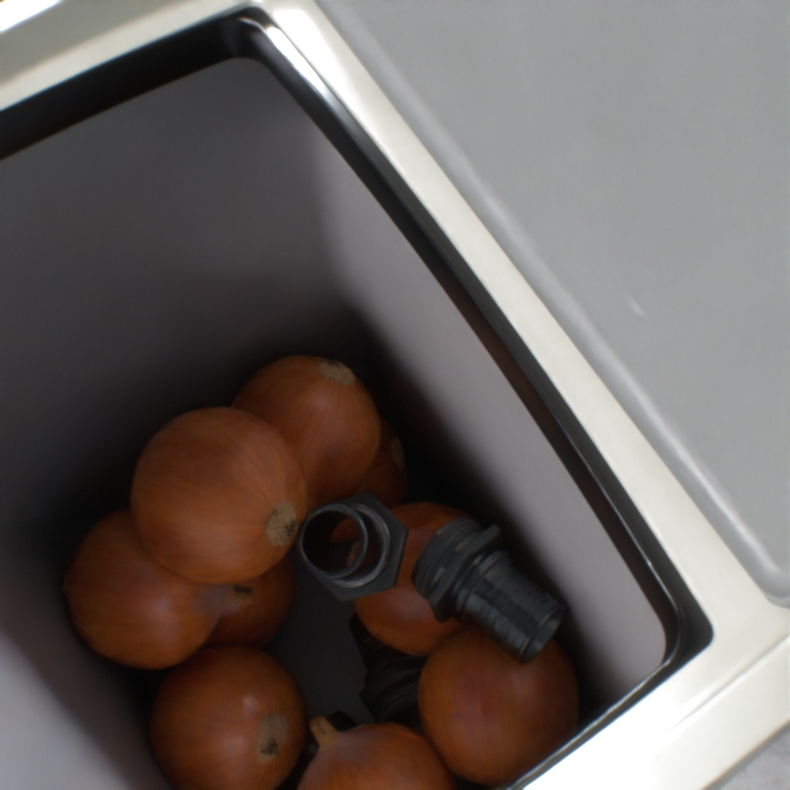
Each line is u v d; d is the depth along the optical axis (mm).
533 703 491
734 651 268
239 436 466
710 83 222
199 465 456
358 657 618
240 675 532
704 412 272
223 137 415
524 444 442
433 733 507
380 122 335
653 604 288
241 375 567
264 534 464
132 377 513
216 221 454
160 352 510
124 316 473
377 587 514
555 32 260
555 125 276
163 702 536
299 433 513
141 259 449
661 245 259
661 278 264
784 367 239
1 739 348
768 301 234
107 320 469
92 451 542
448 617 512
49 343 457
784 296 230
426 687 512
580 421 296
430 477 637
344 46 347
